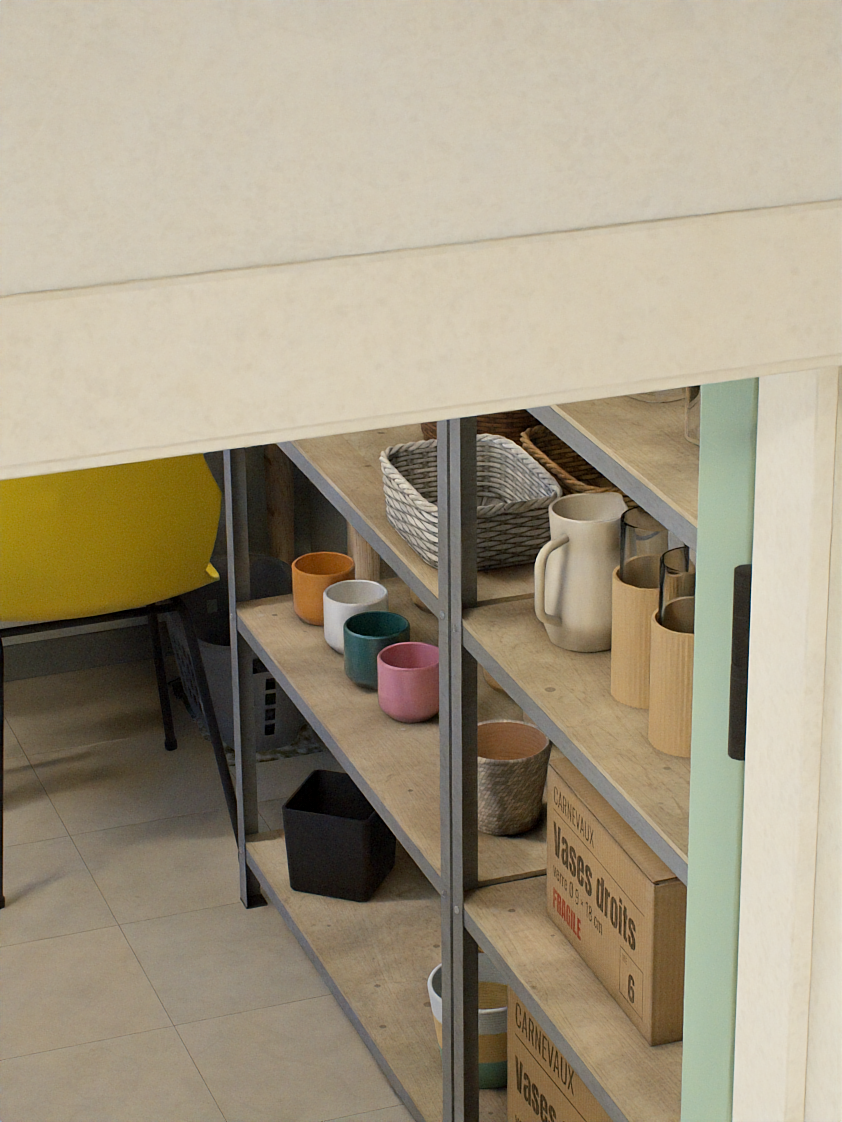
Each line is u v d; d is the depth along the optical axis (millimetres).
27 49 990
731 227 1101
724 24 1077
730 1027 1539
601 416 3228
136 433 1047
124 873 5016
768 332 1123
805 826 1379
